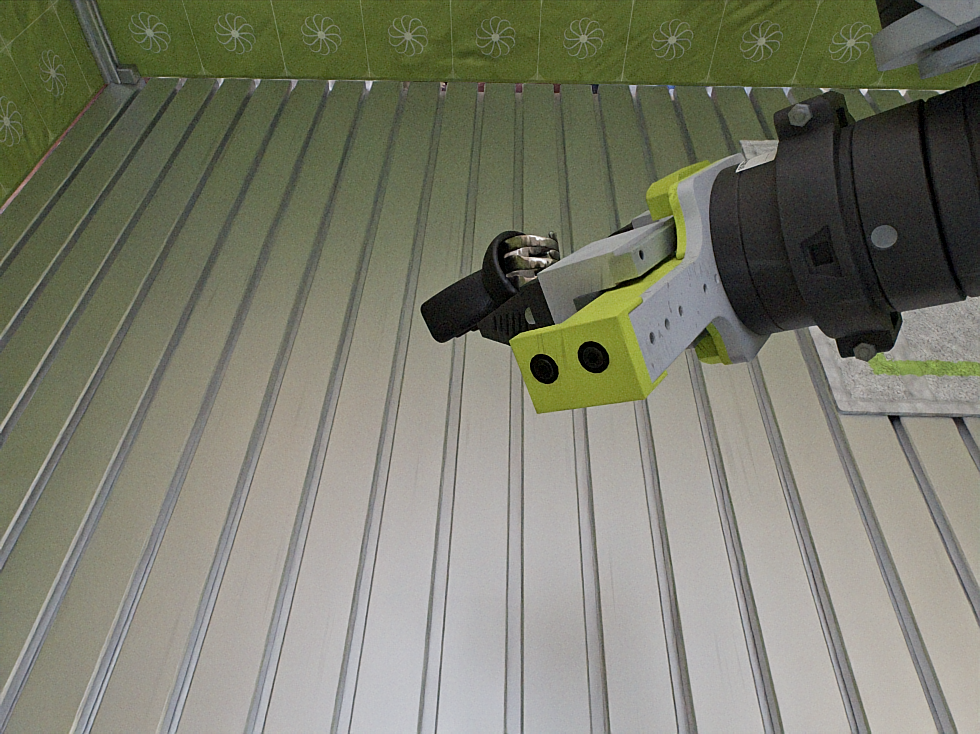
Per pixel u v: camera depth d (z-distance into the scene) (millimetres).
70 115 799
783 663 399
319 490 476
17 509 466
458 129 790
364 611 432
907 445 507
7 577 434
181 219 687
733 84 854
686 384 538
